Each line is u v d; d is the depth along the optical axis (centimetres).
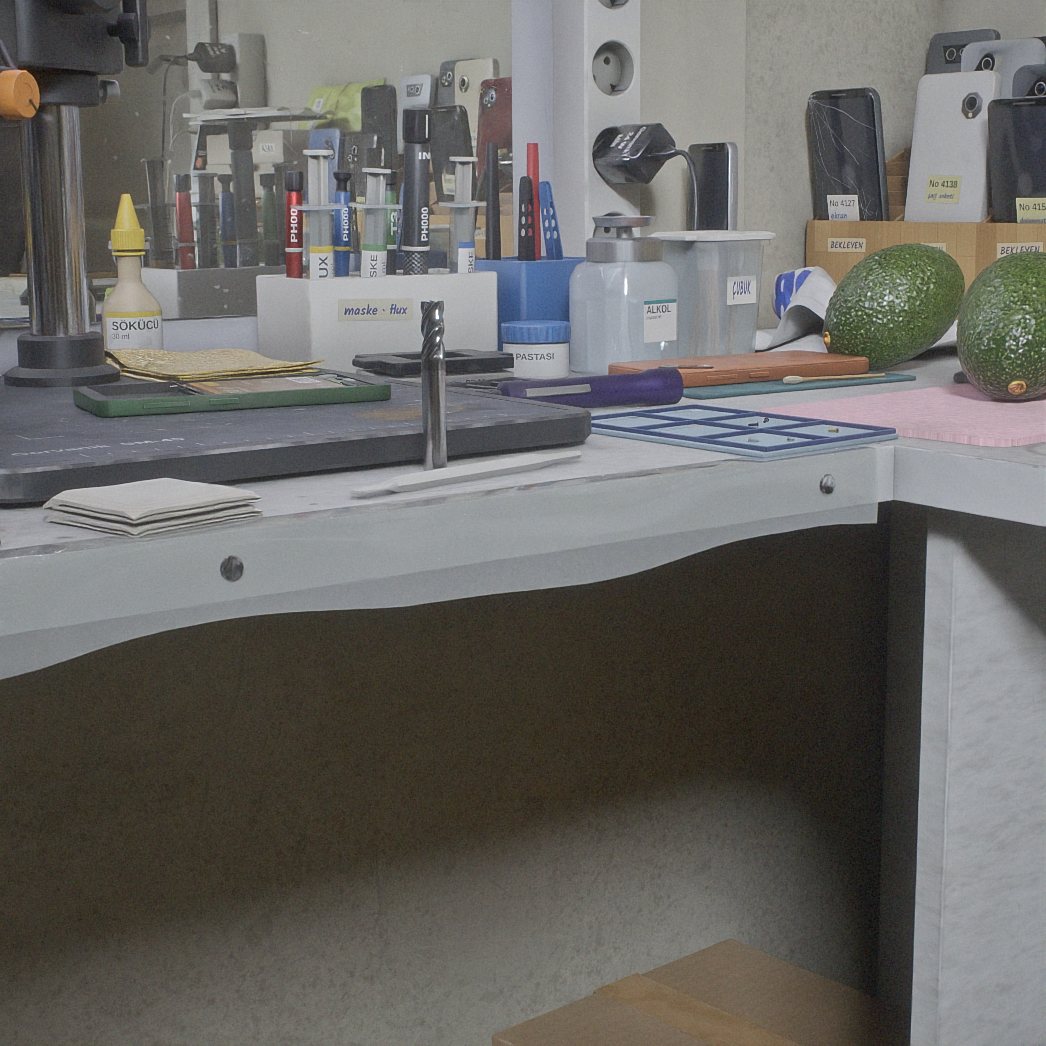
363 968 137.3
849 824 166.4
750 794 158.4
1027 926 90.6
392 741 135.8
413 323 114.1
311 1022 135.2
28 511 68.4
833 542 159.9
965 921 87.7
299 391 86.7
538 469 77.2
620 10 131.9
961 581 83.9
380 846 136.6
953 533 83.3
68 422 81.8
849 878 167.5
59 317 97.3
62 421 83.2
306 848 132.8
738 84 144.5
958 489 80.2
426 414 75.2
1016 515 77.8
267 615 128.1
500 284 120.0
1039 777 89.4
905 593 161.5
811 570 158.8
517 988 146.3
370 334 112.6
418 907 139.4
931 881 87.0
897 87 156.4
